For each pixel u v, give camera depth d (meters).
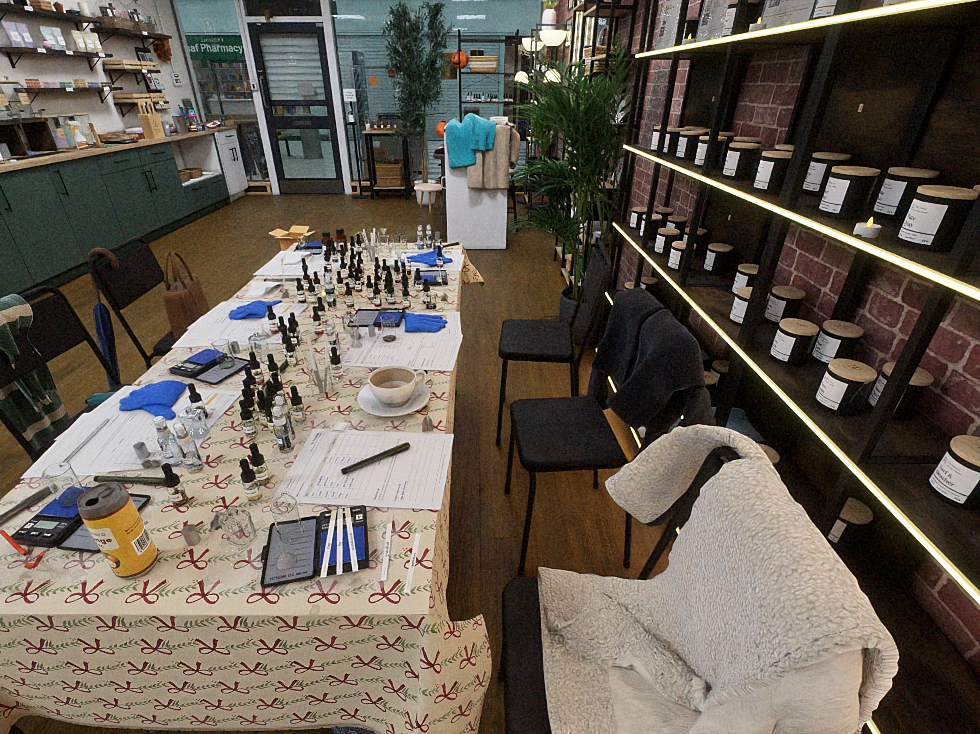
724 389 1.334
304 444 0.984
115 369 2.072
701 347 1.962
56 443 0.981
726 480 0.783
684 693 0.804
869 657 0.611
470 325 3.231
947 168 0.936
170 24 5.938
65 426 1.516
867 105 1.130
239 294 1.691
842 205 0.974
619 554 1.657
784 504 0.695
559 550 1.671
